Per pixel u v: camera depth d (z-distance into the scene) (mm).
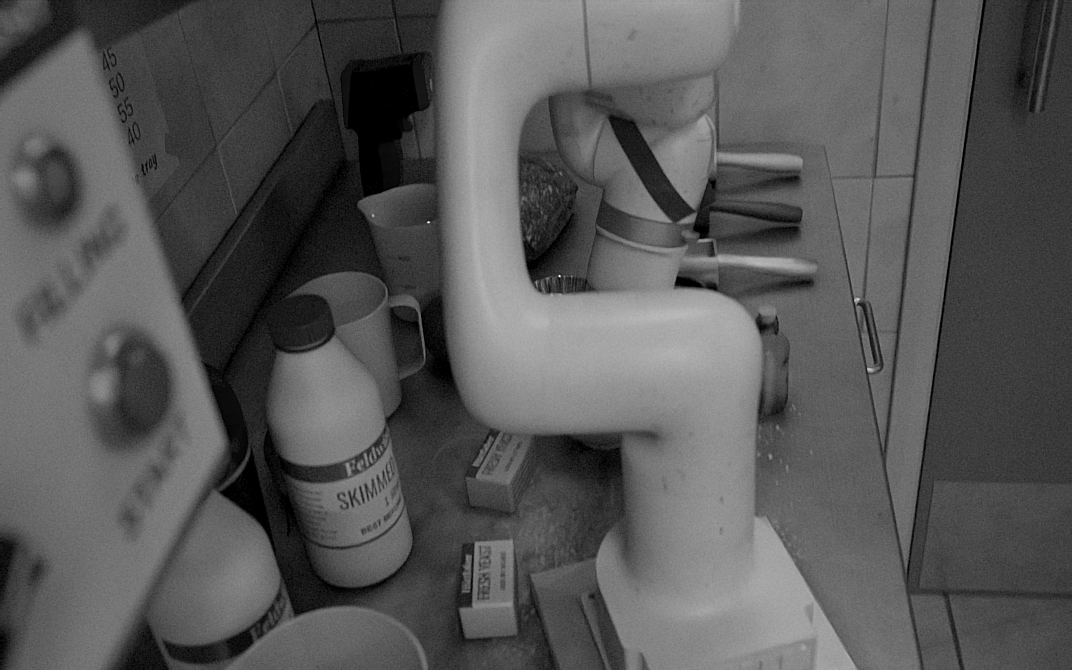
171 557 335
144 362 296
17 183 257
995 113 1407
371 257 1282
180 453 335
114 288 299
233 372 1122
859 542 849
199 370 348
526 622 820
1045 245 1505
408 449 995
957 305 1577
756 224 1252
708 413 603
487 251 608
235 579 655
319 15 1451
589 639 778
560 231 1271
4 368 252
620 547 744
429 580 864
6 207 253
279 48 1333
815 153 1376
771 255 1145
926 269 1532
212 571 648
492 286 606
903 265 1550
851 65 1394
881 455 925
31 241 263
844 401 986
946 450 1731
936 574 1888
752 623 681
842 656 744
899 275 1560
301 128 1382
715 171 1316
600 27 609
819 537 858
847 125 1441
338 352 776
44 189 261
